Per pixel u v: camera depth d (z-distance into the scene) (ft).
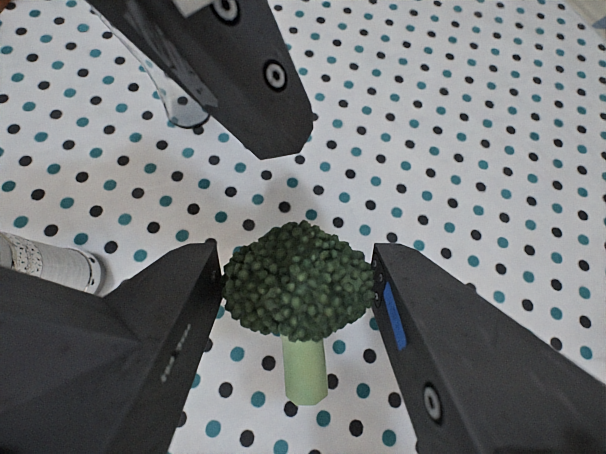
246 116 0.249
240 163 0.911
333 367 0.762
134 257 0.803
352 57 1.070
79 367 0.173
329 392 0.744
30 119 0.898
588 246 0.921
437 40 1.126
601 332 0.845
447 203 0.927
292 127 0.253
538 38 1.169
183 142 0.916
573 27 1.202
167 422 0.203
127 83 0.962
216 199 0.870
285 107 0.246
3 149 0.864
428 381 0.194
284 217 0.871
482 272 0.869
